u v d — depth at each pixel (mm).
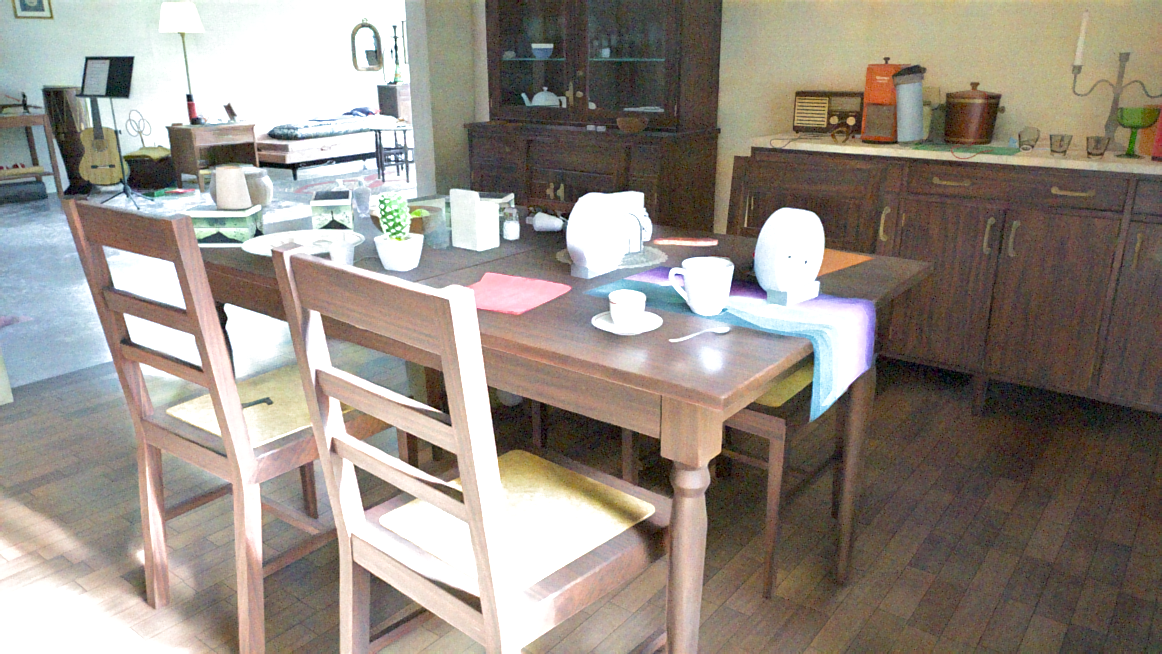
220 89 8580
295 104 8652
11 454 2622
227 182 1913
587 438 2714
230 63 8611
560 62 4079
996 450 2622
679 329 1342
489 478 1052
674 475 1245
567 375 1313
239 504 1613
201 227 1913
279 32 8970
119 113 7861
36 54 7242
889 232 2873
